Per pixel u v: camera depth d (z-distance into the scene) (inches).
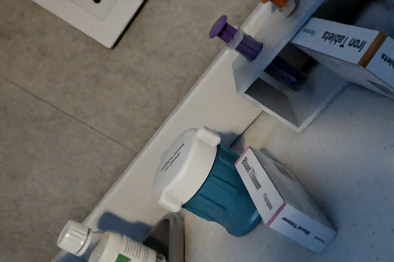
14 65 20.08
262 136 19.20
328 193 13.93
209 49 19.73
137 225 23.26
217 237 18.02
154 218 23.04
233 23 19.19
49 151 22.17
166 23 19.19
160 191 15.68
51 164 22.52
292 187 14.02
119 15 18.59
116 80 20.41
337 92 16.08
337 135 15.03
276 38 15.71
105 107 21.05
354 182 13.24
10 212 23.94
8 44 19.63
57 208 23.81
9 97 20.81
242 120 20.41
